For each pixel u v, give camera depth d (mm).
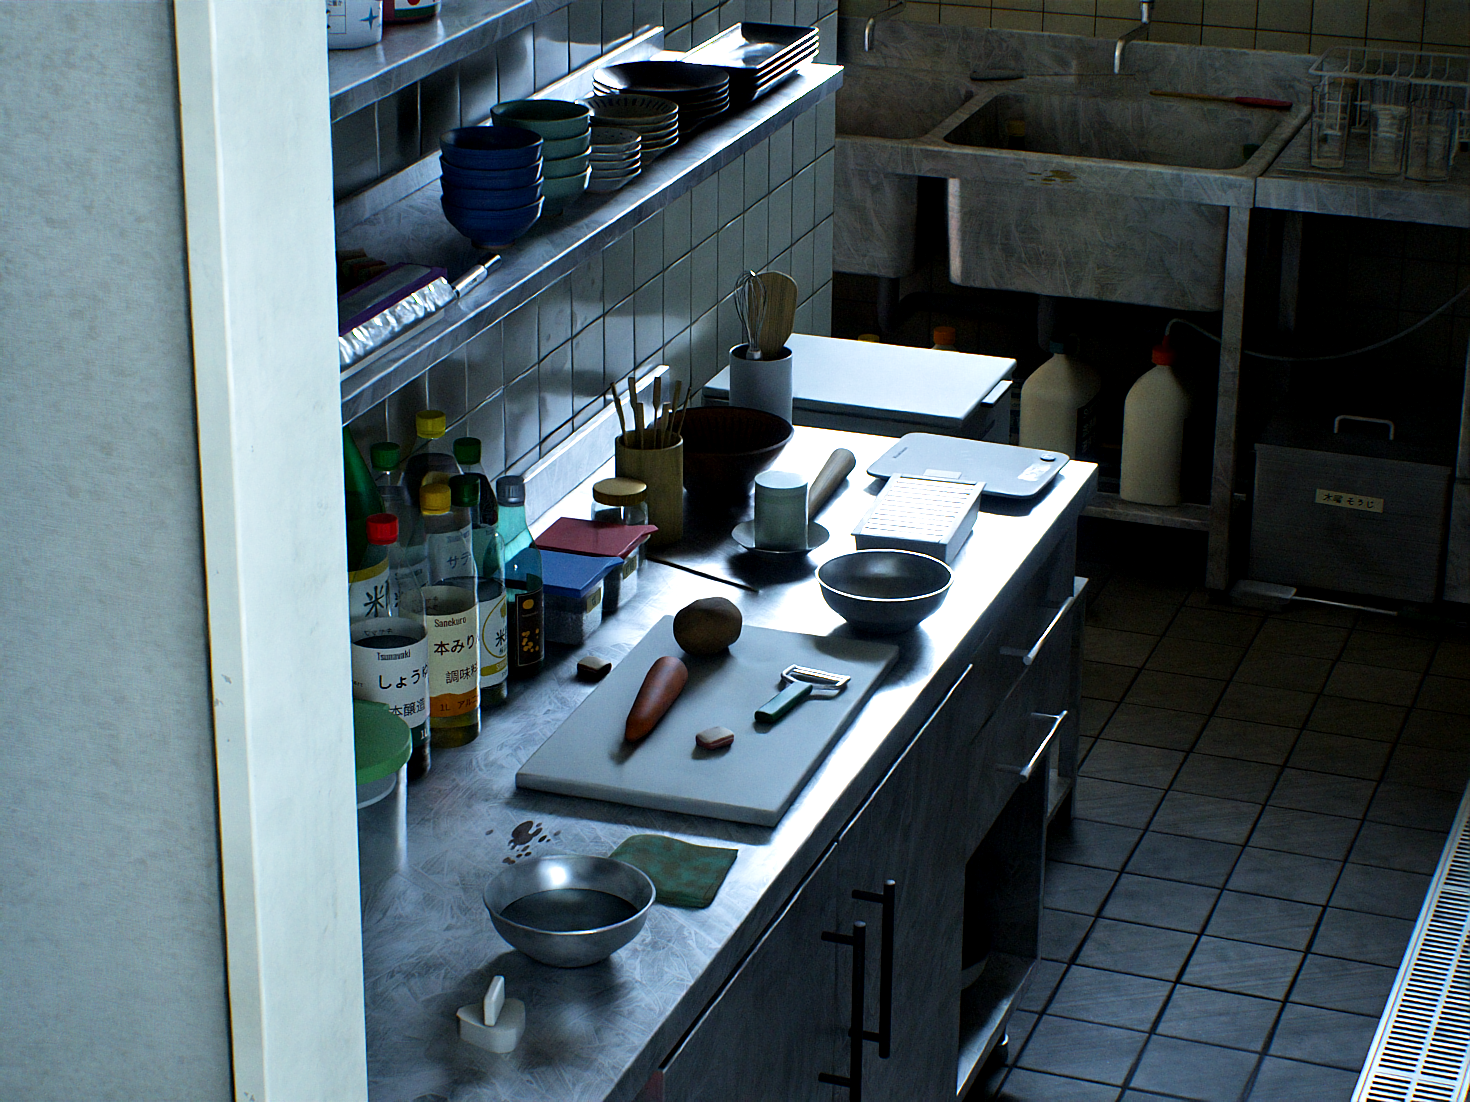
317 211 1932
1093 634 5820
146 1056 2066
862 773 3291
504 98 3716
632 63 3808
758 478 3801
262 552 1924
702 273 4420
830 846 3229
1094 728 5445
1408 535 5872
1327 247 6256
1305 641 5797
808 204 4814
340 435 2002
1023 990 4340
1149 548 6214
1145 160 6184
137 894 2023
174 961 2031
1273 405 6345
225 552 1901
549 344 3942
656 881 3032
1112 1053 4449
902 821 3459
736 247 4537
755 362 4121
